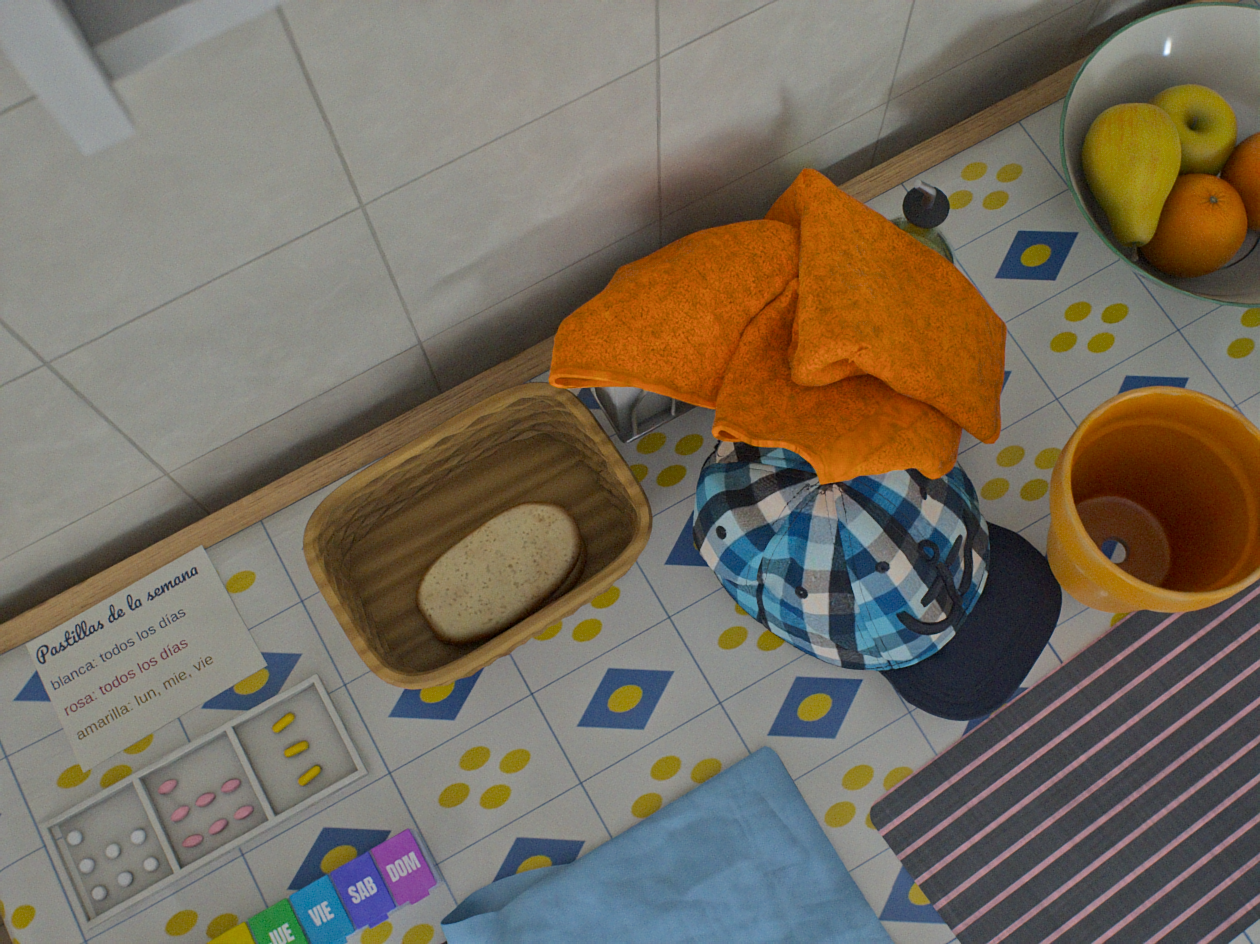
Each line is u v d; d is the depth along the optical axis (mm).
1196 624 994
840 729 977
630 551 951
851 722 979
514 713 984
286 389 973
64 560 1023
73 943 936
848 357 883
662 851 942
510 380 1061
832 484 895
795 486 902
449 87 771
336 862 955
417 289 947
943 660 960
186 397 912
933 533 914
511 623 970
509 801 966
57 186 677
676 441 1044
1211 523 939
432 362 1055
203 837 958
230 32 648
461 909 929
